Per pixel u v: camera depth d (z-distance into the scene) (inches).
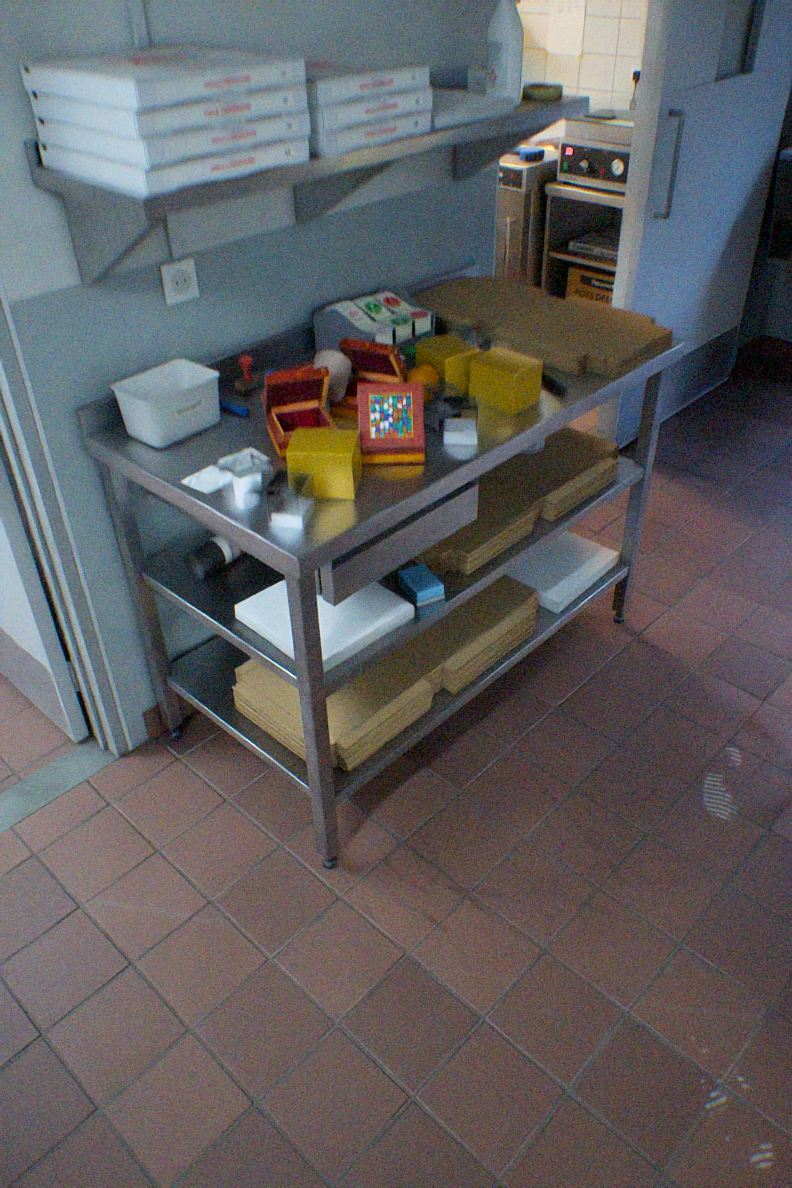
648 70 119.07
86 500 78.37
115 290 72.43
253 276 81.74
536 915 78.36
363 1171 62.55
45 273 67.74
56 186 62.42
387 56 82.78
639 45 165.93
